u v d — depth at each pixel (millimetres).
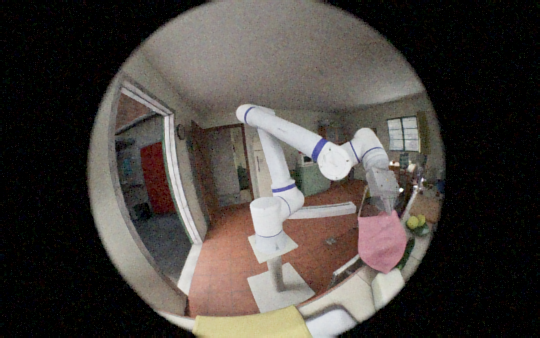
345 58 787
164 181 2322
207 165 2340
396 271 87
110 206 234
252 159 2642
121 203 332
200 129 2058
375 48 404
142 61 306
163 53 417
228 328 81
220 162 3750
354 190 2611
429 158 842
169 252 1108
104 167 221
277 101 2335
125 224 319
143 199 2146
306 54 866
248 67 1094
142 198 2133
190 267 939
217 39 543
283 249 545
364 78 1085
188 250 1248
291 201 631
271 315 126
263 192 2331
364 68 847
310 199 2692
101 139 181
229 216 2355
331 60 899
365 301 84
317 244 1252
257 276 899
